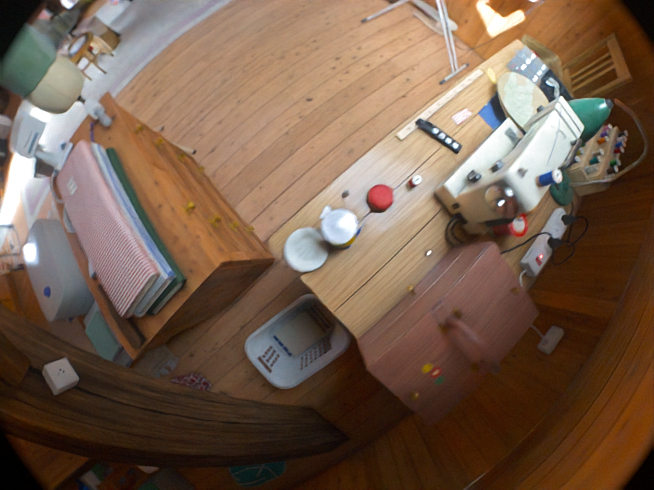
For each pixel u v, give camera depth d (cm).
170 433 51.4
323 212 60.2
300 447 92.3
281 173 137.0
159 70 140.9
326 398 132.0
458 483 66.2
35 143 34.8
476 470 66.1
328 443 110.6
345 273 60.2
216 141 137.9
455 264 50.3
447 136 59.6
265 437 82.6
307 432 106.6
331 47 140.8
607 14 42.1
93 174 41.6
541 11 74.0
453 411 107.1
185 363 132.5
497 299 42.9
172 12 143.5
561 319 93.0
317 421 122.7
